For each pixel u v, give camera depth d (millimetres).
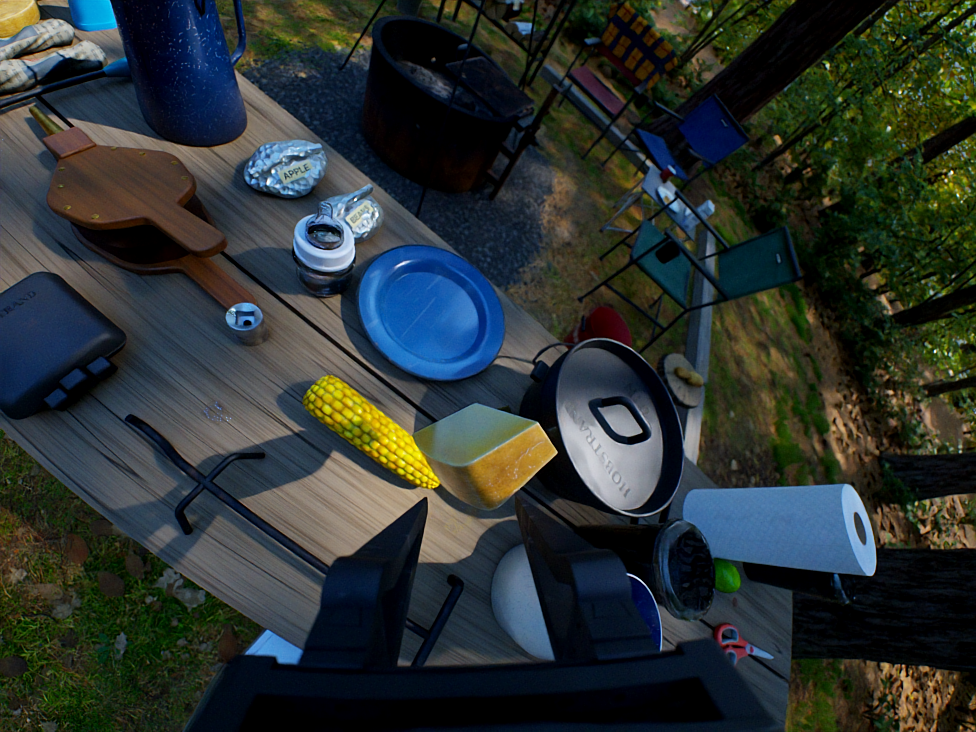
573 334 1609
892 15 11361
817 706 1605
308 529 303
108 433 257
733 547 463
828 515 363
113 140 340
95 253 296
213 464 287
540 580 132
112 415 263
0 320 219
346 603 93
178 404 290
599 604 94
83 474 240
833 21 2043
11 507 632
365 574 98
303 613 276
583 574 98
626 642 83
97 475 244
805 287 4836
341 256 334
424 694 72
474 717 73
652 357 2018
